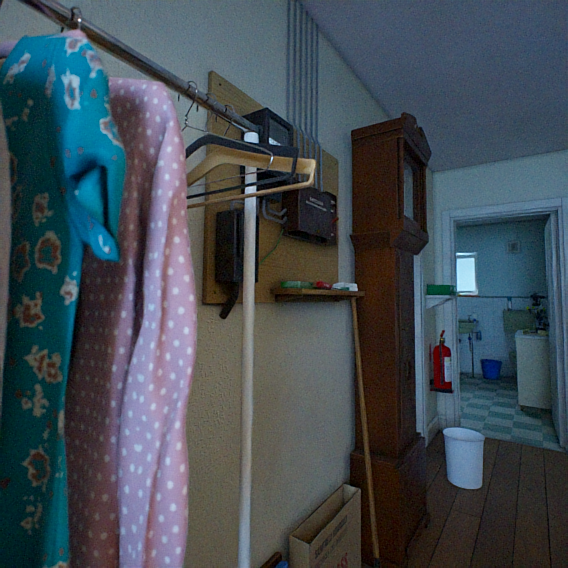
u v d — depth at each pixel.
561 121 2.478
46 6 0.455
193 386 0.979
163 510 0.319
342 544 1.429
